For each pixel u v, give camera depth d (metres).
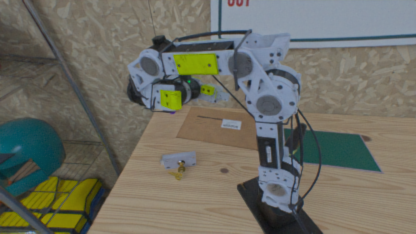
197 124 0.888
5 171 1.065
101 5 0.784
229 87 0.919
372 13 0.686
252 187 0.655
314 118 0.909
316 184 0.675
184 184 0.679
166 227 0.584
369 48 0.763
